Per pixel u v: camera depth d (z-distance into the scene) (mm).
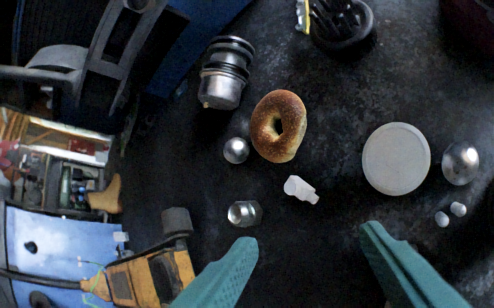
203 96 320
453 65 147
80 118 1106
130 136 987
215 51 332
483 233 93
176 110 578
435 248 130
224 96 317
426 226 145
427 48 171
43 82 182
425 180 159
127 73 241
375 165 180
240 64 334
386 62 210
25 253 305
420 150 151
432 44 166
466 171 105
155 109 660
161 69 510
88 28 288
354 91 235
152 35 382
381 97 210
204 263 358
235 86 328
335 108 250
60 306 302
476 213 107
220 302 58
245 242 106
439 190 145
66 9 219
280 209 273
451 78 149
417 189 163
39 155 1178
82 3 232
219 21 442
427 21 170
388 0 211
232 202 338
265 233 280
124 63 228
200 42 479
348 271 188
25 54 218
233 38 315
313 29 247
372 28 193
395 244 64
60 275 408
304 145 270
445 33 152
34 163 1115
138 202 702
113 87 273
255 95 355
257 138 294
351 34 209
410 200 165
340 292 184
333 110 251
